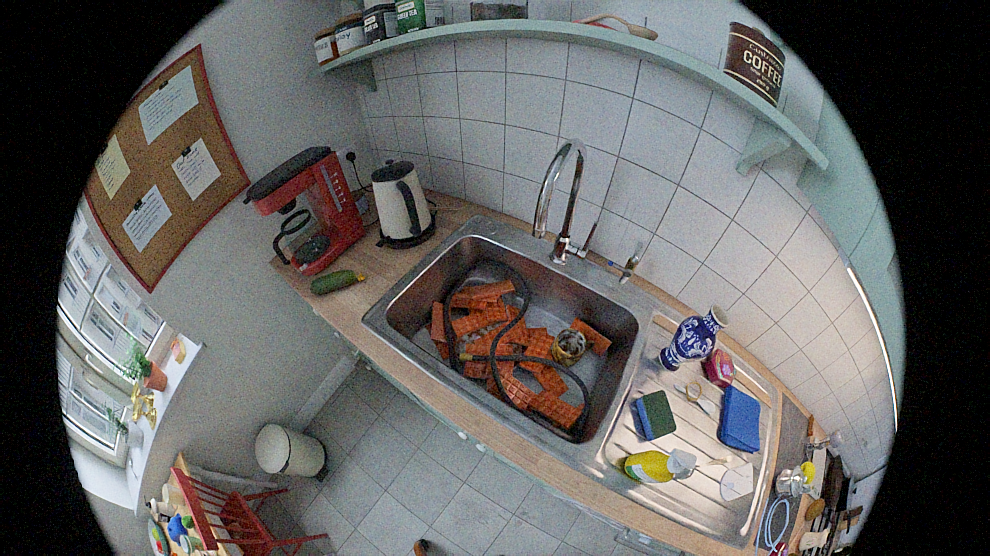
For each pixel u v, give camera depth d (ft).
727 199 1.098
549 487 3.031
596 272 2.159
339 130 2.248
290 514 3.464
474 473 4.017
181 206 1.097
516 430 1.541
